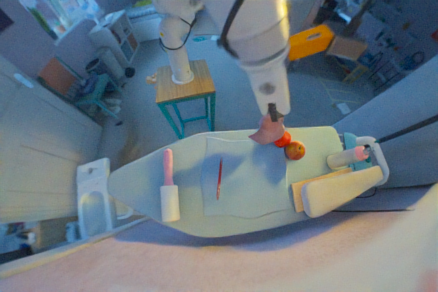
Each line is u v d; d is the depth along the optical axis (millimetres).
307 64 2018
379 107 419
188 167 405
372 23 1682
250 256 263
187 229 336
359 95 1824
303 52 117
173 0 104
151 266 226
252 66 134
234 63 1881
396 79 1571
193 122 1461
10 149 394
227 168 405
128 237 385
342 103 1691
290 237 322
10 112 394
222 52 1996
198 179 392
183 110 1520
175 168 403
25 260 99
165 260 259
